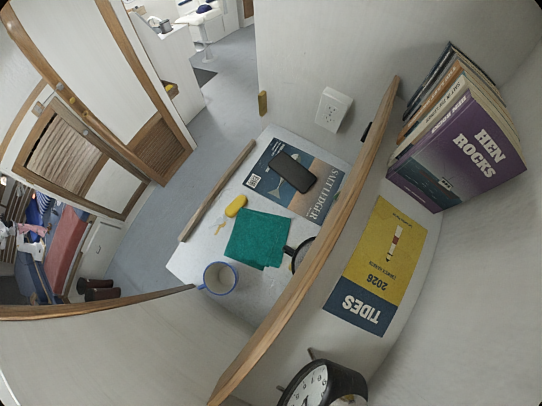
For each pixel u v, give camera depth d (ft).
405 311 0.641
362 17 0.672
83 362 0.237
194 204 4.850
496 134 0.265
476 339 0.245
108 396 0.201
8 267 1.844
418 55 0.669
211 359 0.744
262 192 1.917
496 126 0.250
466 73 0.311
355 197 0.638
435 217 0.764
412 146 0.641
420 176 0.655
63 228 2.798
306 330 0.639
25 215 2.803
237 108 5.791
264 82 1.666
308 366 0.526
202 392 0.477
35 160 1.373
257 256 1.732
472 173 0.436
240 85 6.153
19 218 2.518
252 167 2.016
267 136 2.132
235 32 7.715
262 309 1.611
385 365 0.553
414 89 0.887
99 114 2.149
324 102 1.383
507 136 0.236
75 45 0.979
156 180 4.506
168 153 4.527
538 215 0.169
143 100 2.847
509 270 0.247
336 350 0.608
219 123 5.612
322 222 1.819
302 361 0.598
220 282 1.652
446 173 0.538
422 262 0.702
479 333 0.248
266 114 2.131
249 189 1.944
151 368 0.444
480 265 0.396
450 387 0.205
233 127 5.552
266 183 1.944
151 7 4.129
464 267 0.479
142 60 2.245
